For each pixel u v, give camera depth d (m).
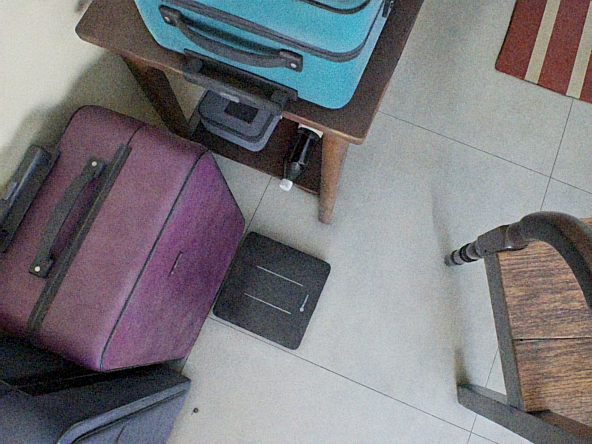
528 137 1.492
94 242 0.751
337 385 1.306
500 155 1.476
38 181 0.771
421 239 1.410
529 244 0.975
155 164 0.784
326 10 0.509
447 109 1.517
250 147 1.172
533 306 0.949
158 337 0.929
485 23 1.599
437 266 1.389
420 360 1.322
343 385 1.306
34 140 0.825
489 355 1.324
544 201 1.438
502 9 1.614
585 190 1.446
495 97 1.528
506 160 1.473
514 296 0.953
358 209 1.434
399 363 1.320
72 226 0.758
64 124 0.886
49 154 0.772
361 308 1.359
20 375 0.694
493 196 1.443
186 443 1.270
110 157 0.787
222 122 1.127
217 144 1.209
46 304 0.725
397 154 1.479
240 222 1.250
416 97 1.528
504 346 0.993
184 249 0.880
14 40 0.697
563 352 0.931
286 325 1.324
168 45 0.735
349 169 1.467
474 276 1.381
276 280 1.356
